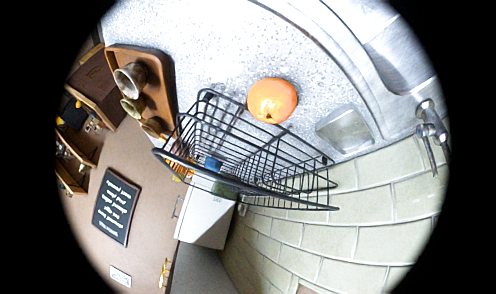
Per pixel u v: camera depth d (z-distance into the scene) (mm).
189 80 158
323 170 304
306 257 212
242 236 524
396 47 66
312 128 193
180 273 319
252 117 208
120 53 94
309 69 111
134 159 826
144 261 523
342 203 212
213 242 560
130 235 565
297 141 237
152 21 68
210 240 558
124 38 76
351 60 81
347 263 125
